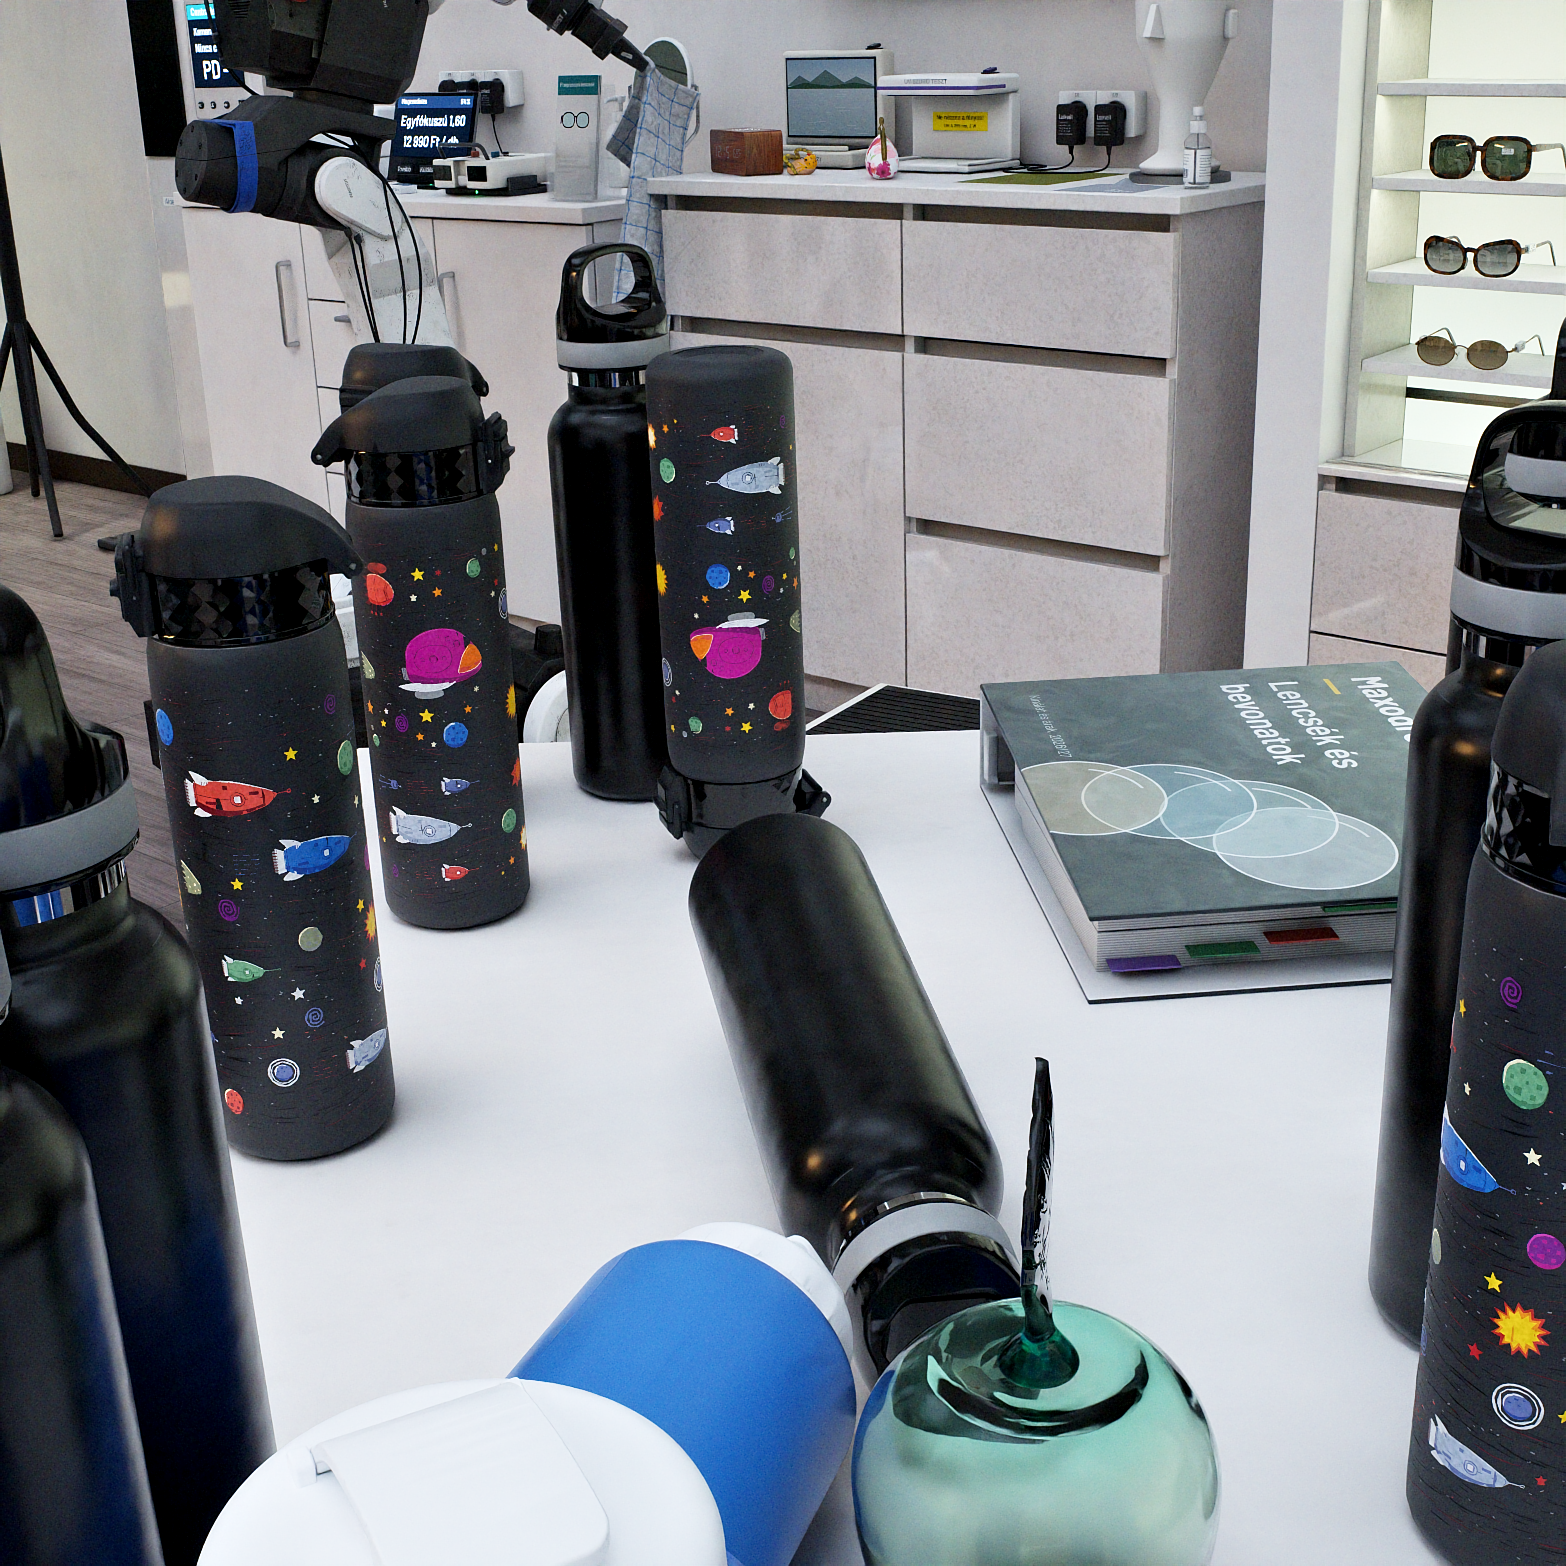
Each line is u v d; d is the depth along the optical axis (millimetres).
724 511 916
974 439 3086
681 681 954
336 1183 729
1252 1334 629
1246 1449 578
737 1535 465
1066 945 889
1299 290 2714
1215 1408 596
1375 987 848
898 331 3118
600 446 1004
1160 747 980
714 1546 239
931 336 3081
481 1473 231
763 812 973
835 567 3340
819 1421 511
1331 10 2572
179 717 681
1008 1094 775
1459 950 565
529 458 3722
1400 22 2654
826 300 3191
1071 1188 711
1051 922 912
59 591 4493
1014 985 861
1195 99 2913
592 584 1032
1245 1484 564
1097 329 2891
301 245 3972
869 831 1028
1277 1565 534
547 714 3105
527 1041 827
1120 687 1050
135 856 3015
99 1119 419
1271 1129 744
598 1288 527
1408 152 2751
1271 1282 654
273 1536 238
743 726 953
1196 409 2914
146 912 446
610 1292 520
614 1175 729
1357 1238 676
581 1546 222
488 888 924
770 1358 506
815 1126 631
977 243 2979
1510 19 2655
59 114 5164
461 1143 753
